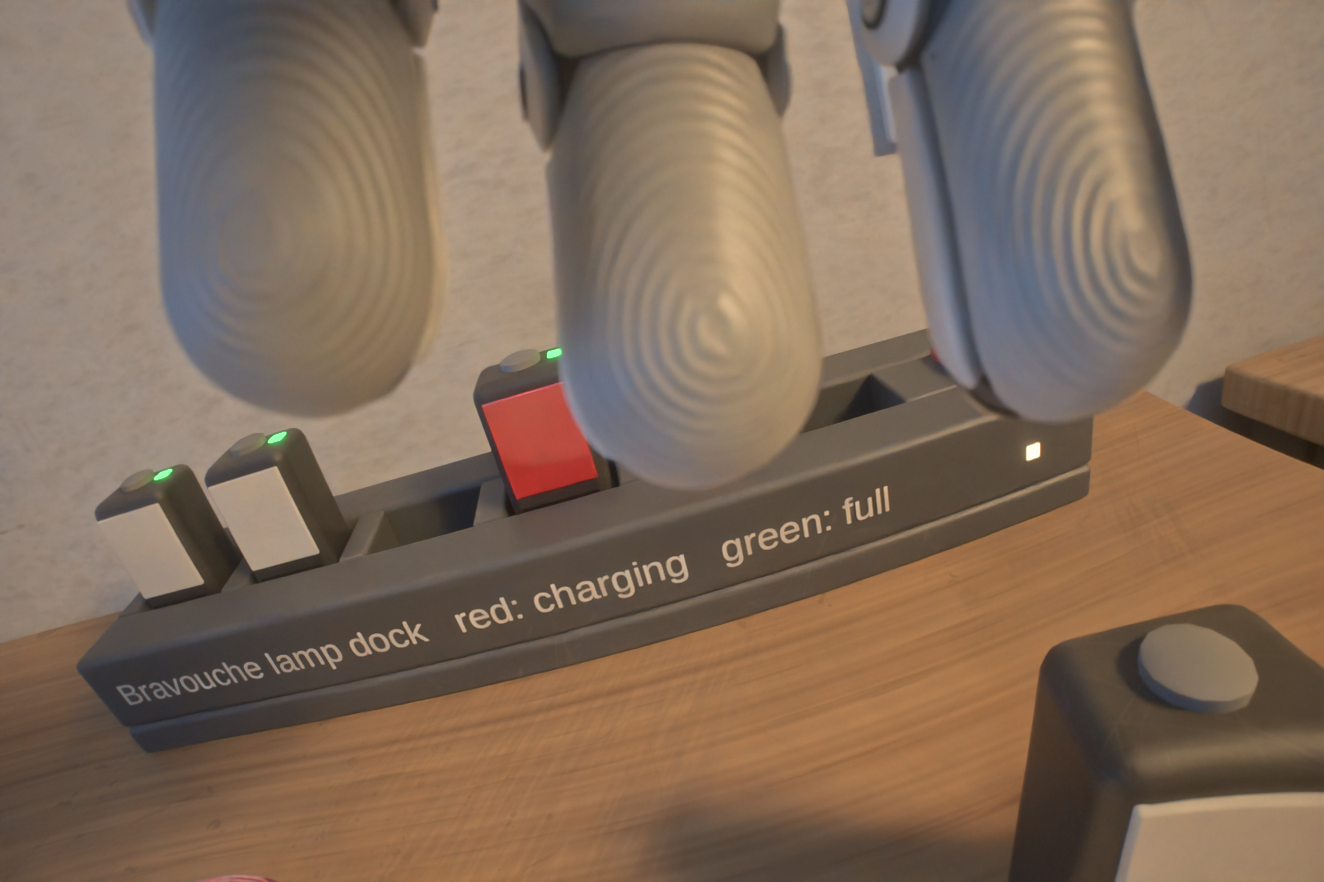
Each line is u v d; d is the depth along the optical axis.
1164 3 0.281
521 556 0.194
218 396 0.301
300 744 0.202
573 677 0.207
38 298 0.271
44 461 0.300
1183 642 0.072
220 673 0.197
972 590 0.194
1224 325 0.358
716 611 0.209
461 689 0.210
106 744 0.219
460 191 0.283
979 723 0.151
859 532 0.204
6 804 0.202
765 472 0.201
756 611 0.211
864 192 0.303
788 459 0.204
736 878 0.133
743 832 0.144
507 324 0.307
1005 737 0.145
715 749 0.169
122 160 0.255
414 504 0.246
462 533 0.213
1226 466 0.204
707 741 0.172
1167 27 0.286
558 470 0.216
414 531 0.250
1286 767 0.060
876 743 0.156
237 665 0.197
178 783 0.194
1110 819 0.067
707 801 0.154
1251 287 0.350
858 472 0.196
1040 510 0.212
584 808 0.161
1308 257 0.347
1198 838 0.064
